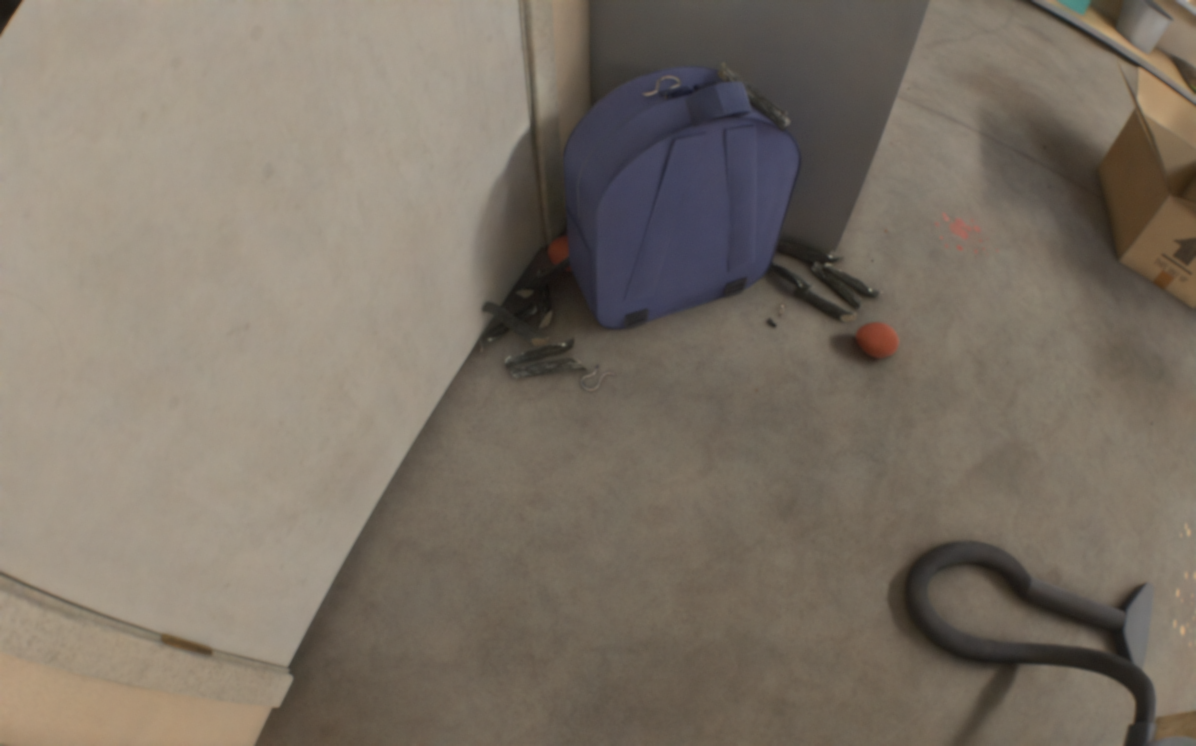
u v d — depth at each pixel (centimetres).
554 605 82.6
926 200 121.9
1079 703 72.6
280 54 39.7
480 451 93.0
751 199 85.4
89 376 33.9
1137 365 103.8
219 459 52.0
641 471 92.1
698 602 83.1
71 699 35.3
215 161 38.9
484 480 90.9
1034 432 95.9
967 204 122.4
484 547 86.1
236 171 41.5
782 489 91.0
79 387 33.2
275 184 46.5
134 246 34.5
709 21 79.3
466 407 96.4
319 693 74.6
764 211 89.7
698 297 103.8
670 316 105.0
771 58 80.6
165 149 33.6
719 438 94.7
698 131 71.3
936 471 92.4
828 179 95.0
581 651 79.7
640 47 88.2
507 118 79.5
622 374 99.6
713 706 76.2
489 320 102.0
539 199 100.9
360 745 71.6
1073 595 78.3
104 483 37.8
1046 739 70.4
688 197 80.6
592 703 76.3
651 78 74.8
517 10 68.4
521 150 87.5
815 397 98.3
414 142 63.1
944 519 88.6
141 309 37.3
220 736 61.1
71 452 33.6
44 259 26.8
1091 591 81.6
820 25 72.4
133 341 37.5
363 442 78.1
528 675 77.9
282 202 48.3
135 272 35.5
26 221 24.3
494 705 75.7
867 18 68.1
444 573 84.1
